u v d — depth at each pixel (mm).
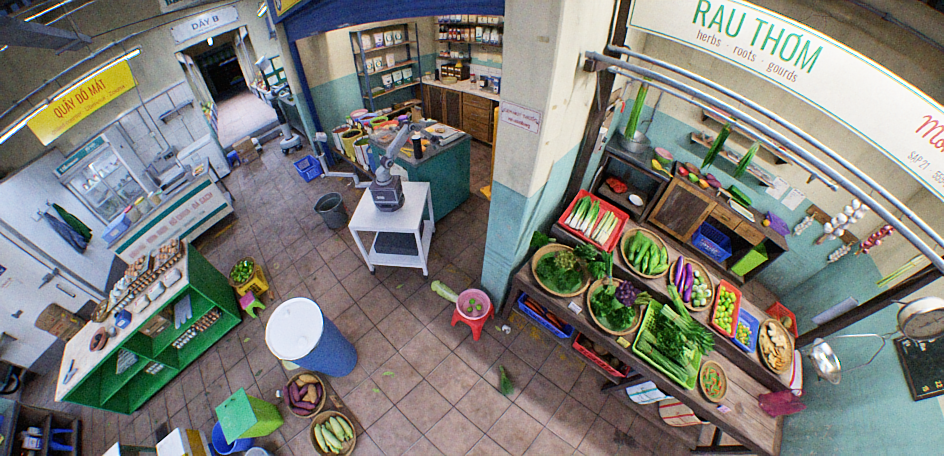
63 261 1046
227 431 930
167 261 1271
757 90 1139
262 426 1115
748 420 636
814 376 765
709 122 1681
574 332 1564
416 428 1393
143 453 807
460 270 2267
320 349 1195
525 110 775
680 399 867
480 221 2668
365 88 3297
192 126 3098
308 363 1179
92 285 1408
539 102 724
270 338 1141
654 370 956
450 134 2123
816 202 1036
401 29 3059
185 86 2626
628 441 1181
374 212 1828
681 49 1494
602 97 1142
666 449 1066
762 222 1474
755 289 1796
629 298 1075
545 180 1070
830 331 499
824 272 1069
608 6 746
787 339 738
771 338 792
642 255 1269
